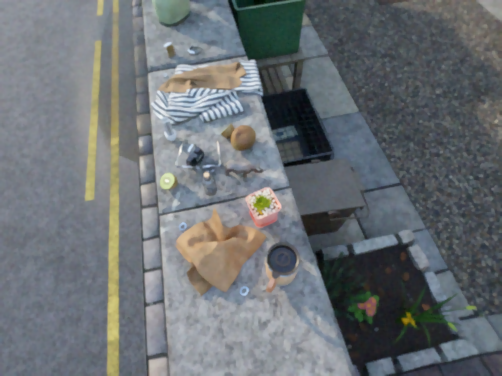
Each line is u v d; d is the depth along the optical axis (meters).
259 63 1.939
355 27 2.953
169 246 0.887
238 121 1.125
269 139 1.077
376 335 1.519
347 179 1.623
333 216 1.556
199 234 0.874
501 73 2.565
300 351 0.742
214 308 0.798
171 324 0.781
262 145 1.064
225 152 1.054
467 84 2.515
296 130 2.314
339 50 2.785
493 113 2.347
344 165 1.669
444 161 2.138
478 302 1.668
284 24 1.791
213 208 0.945
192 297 0.813
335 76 2.605
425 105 2.410
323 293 0.808
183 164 1.035
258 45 1.871
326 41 2.858
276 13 1.723
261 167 1.016
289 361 0.732
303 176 1.641
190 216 0.934
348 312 1.576
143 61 2.789
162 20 1.424
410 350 1.480
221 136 1.090
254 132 1.025
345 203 1.551
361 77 2.592
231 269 0.819
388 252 1.726
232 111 1.128
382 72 2.618
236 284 0.826
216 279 0.802
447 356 1.439
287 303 0.797
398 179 2.072
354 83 2.561
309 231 1.797
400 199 1.994
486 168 2.098
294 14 1.752
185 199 0.966
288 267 0.745
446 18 2.982
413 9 3.079
